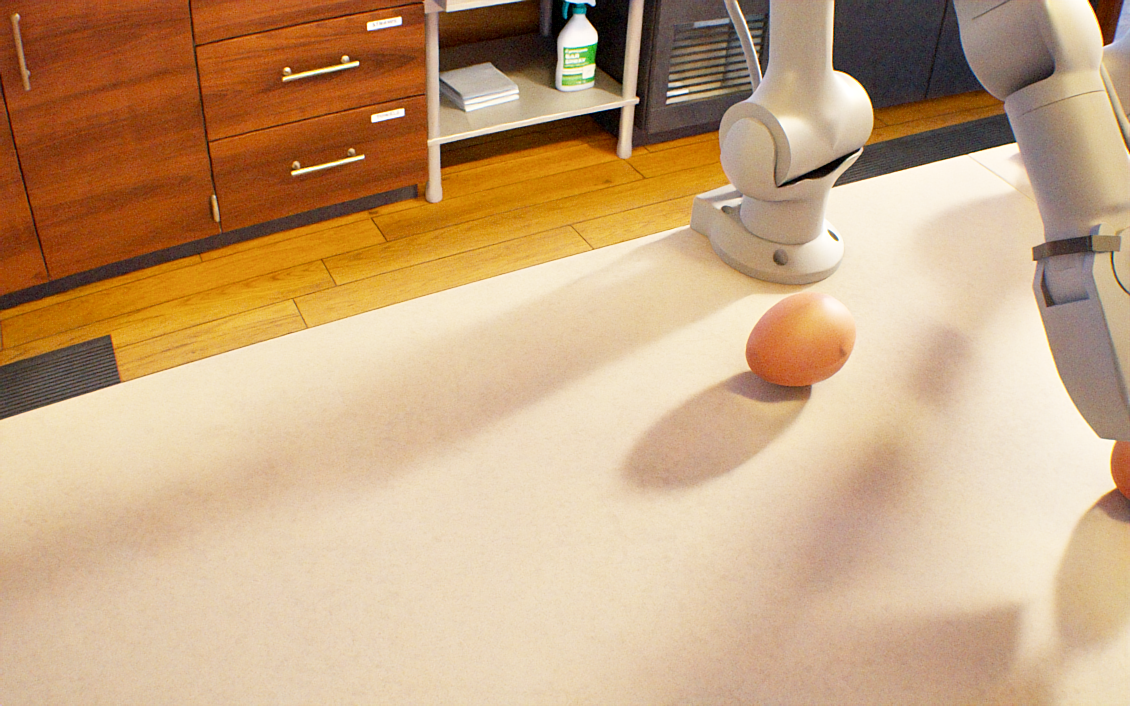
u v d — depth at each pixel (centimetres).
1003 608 51.9
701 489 58.4
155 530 53.4
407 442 60.2
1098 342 51.1
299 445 59.4
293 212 220.7
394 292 215.0
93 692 44.9
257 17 189.3
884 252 79.0
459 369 65.5
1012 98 54.0
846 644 50.1
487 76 251.5
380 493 56.9
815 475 59.6
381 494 56.8
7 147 176.5
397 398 63.1
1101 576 53.6
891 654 49.6
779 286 74.5
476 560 53.6
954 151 282.2
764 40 258.8
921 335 70.8
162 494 55.5
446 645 49.2
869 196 85.8
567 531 55.5
